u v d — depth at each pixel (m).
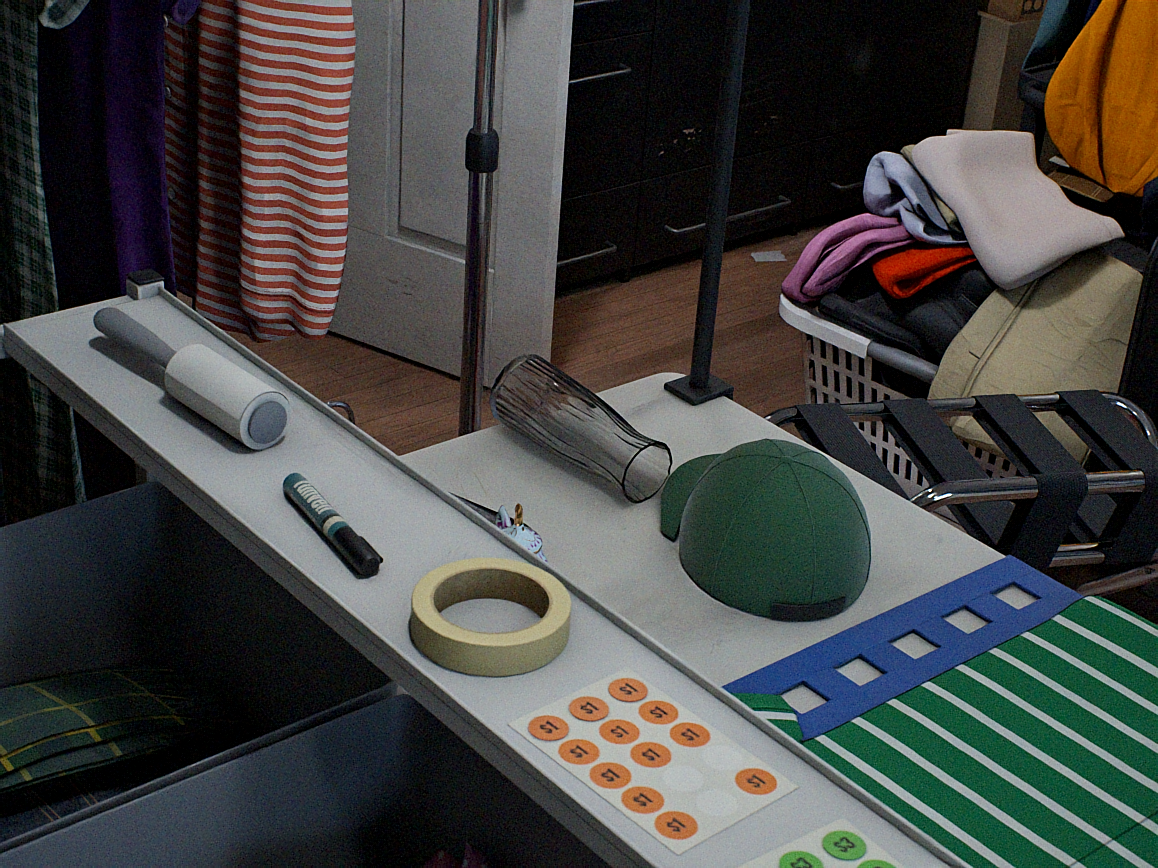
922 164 3.331
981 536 2.567
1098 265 3.227
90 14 1.776
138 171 1.801
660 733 1.185
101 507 1.734
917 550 1.879
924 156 3.331
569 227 4.030
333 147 1.810
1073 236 3.198
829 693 1.651
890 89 4.518
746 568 1.746
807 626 1.750
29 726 1.578
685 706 1.212
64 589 1.740
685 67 4.057
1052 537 2.446
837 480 1.781
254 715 1.731
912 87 4.567
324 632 1.601
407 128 3.600
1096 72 3.421
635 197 4.120
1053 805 1.530
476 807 1.469
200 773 1.403
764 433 2.072
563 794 1.122
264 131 1.803
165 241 1.802
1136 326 2.980
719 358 3.932
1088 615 1.770
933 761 1.570
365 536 1.365
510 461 1.982
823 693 1.651
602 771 1.149
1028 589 1.820
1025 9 4.611
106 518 1.742
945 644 1.729
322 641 1.607
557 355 3.896
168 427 1.485
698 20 4.026
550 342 3.640
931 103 4.638
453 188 3.594
